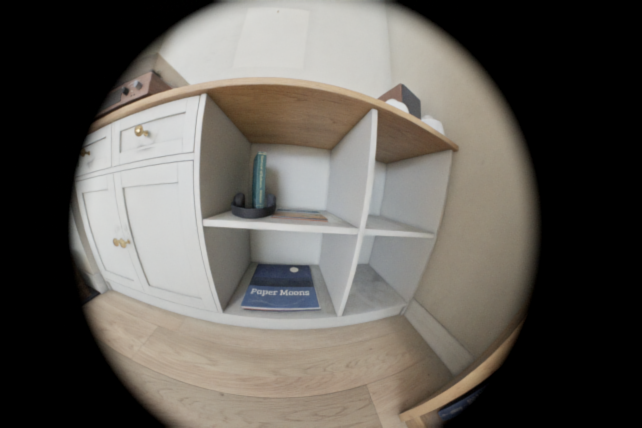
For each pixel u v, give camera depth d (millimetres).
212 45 363
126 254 278
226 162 383
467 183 272
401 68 427
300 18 361
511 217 147
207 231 319
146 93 150
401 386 222
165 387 149
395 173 612
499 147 153
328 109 293
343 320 462
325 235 697
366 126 289
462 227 297
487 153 191
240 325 420
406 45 332
